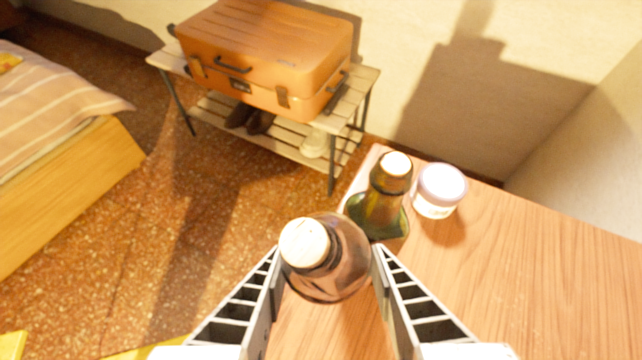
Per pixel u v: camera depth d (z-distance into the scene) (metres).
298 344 0.296
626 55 0.789
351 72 1.152
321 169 1.270
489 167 1.286
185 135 1.556
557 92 0.940
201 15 0.968
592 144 0.768
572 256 0.359
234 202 1.316
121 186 1.353
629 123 0.661
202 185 1.367
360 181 0.420
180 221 1.253
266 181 1.389
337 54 0.914
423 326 0.086
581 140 0.828
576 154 0.823
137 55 1.949
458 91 1.094
